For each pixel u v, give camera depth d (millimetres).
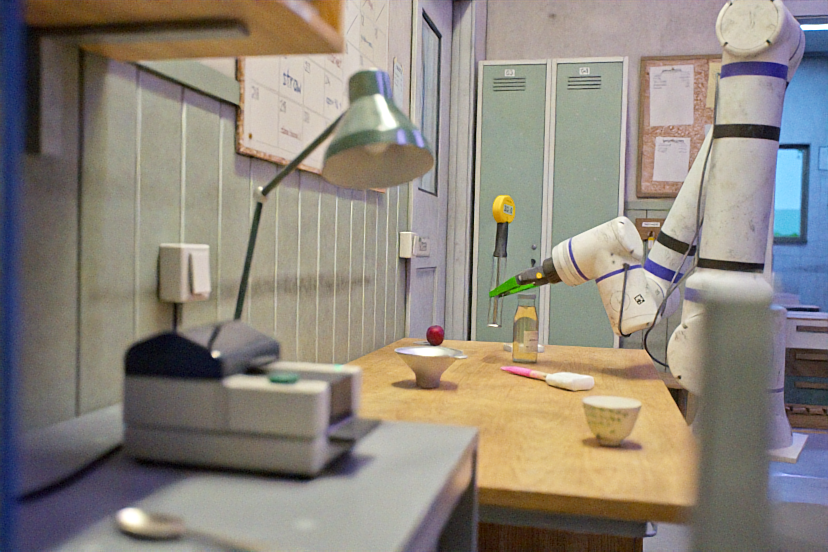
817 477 3586
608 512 846
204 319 1133
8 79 304
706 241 1509
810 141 7565
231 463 646
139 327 972
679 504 830
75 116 840
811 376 4655
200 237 1114
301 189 1489
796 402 4673
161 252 1004
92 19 725
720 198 1482
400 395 1396
